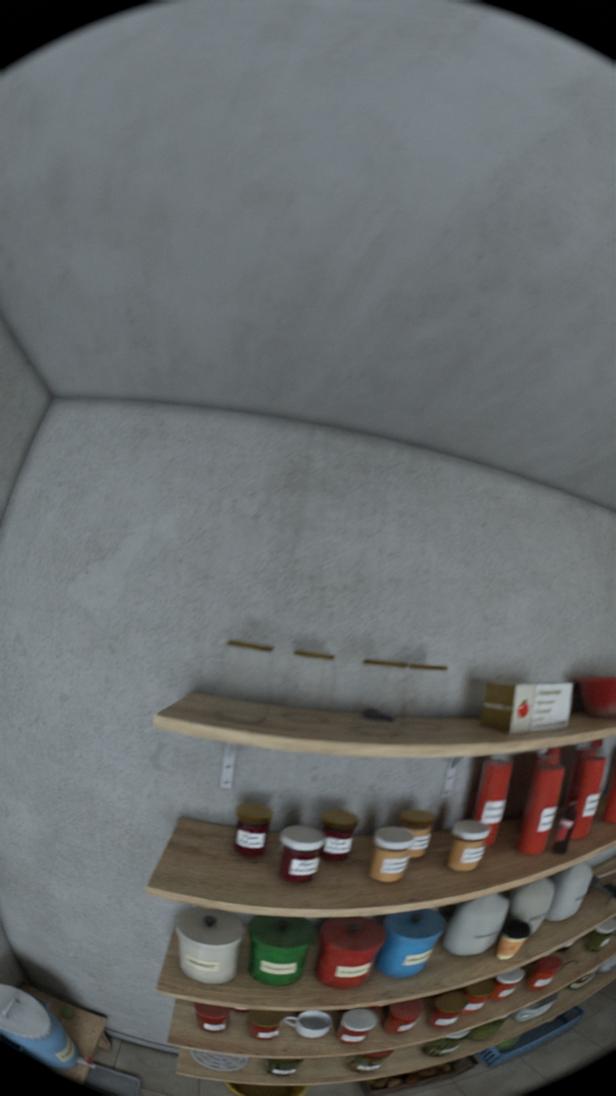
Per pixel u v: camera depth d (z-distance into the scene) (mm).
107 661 735
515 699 604
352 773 749
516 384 672
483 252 398
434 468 984
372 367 725
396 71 120
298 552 866
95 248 418
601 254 305
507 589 923
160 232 411
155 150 248
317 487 916
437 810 744
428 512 944
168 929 547
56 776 632
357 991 359
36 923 438
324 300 565
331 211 380
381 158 276
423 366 693
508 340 564
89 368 764
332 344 675
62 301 530
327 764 748
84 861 573
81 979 375
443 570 908
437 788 760
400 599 872
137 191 319
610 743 847
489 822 626
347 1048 247
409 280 491
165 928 547
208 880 436
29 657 699
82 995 328
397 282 500
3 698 655
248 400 892
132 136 209
